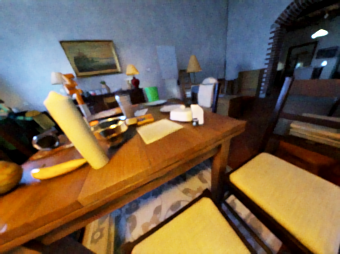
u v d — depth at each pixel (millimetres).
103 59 2557
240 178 493
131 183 260
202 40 3689
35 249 235
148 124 579
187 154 326
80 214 221
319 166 707
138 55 2919
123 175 255
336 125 386
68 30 2117
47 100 197
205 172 1078
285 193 397
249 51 3589
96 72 2578
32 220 178
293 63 7947
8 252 204
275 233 347
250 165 553
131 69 2617
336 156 397
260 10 2946
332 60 4527
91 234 706
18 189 251
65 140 533
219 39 4013
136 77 3092
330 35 4338
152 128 505
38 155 384
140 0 2509
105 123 434
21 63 1950
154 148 348
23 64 1968
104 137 335
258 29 3153
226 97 2127
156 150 336
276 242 549
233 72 4376
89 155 266
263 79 3497
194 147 331
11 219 181
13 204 211
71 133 231
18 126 542
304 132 746
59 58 2199
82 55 2343
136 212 811
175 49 3351
